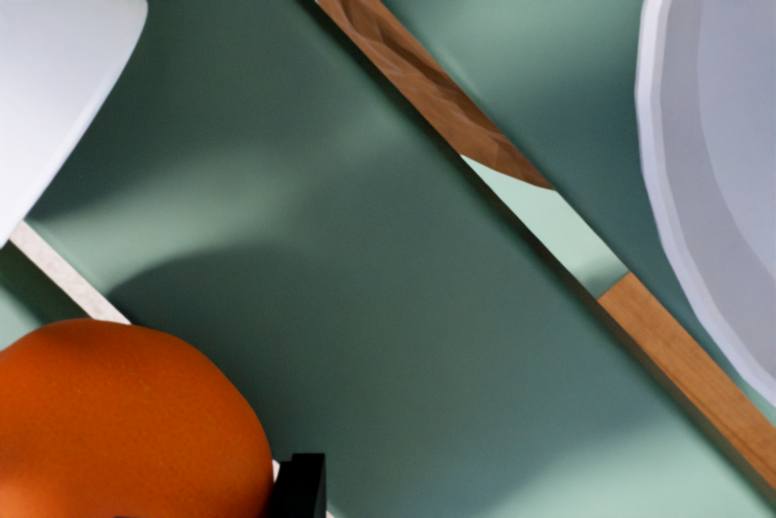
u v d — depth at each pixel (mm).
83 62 183
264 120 239
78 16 186
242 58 236
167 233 244
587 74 237
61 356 221
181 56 235
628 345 257
